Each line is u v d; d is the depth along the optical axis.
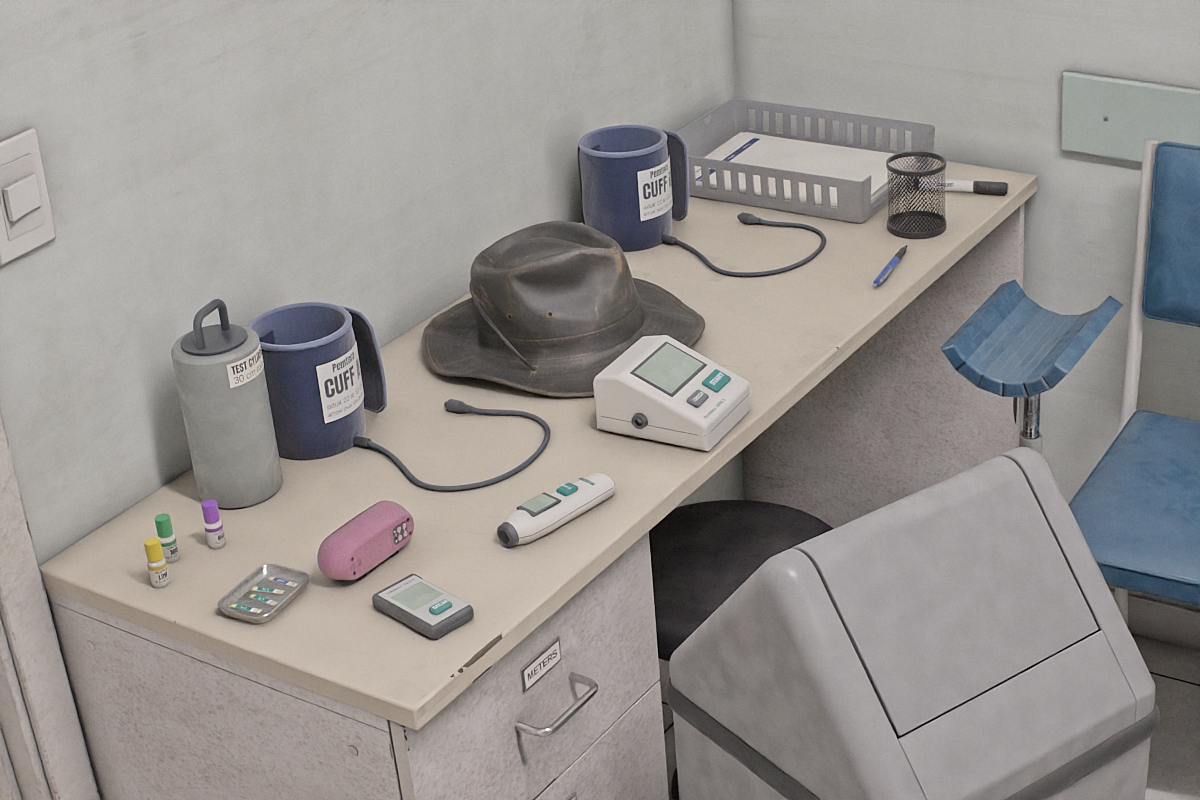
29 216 1.881
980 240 2.656
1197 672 2.957
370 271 2.374
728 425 2.152
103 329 2.012
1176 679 2.945
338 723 1.811
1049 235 2.855
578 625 1.987
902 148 2.866
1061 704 1.804
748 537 2.456
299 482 2.119
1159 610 3.017
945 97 2.852
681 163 2.662
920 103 2.880
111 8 1.927
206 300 2.137
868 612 1.754
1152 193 2.606
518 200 2.610
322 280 2.300
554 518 1.980
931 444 3.086
